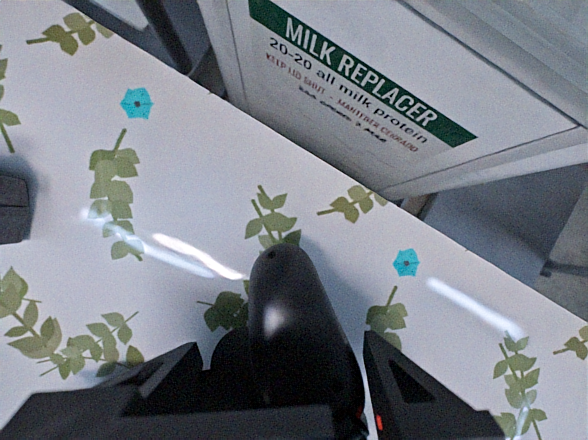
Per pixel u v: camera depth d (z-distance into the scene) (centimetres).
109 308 15.5
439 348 17.4
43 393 7.6
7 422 6.9
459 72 20.4
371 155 41.8
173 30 50.2
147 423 6.7
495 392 17.9
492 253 88.0
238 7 26.6
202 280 15.9
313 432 6.3
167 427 6.6
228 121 15.9
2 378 15.0
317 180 16.5
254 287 12.3
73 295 15.3
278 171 16.2
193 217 15.8
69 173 15.1
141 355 15.7
